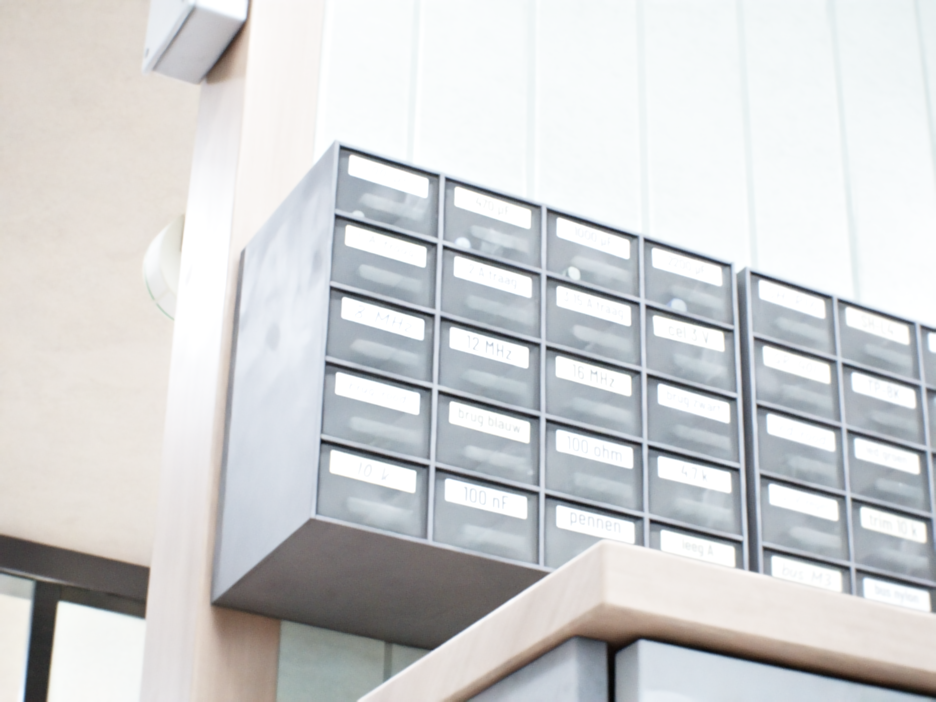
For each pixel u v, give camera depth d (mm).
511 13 1582
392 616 1254
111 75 3229
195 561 1272
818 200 1653
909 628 871
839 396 1354
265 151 1415
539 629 845
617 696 823
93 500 4651
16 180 3499
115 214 3589
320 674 1267
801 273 1609
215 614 1250
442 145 1493
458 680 901
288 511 1162
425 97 1505
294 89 1449
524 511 1197
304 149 1431
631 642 835
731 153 1629
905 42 1793
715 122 1636
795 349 1354
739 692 830
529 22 1588
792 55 1714
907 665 862
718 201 1600
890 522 1328
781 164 1651
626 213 1549
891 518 1330
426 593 1220
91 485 4580
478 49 1550
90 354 4042
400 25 1522
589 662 825
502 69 1552
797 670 861
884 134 1726
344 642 1284
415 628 1271
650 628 821
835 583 1284
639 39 1636
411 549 1163
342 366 1183
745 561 1257
